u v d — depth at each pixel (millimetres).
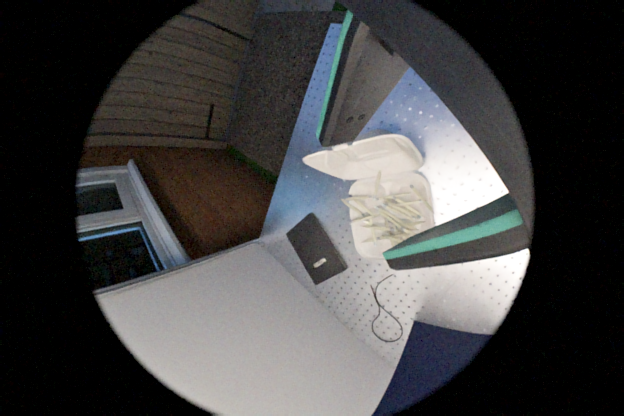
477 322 397
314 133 609
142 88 1308
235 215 1173
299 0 1338
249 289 637
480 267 390
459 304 423
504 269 358
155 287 519
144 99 1362
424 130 428
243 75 1839
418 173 450
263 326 545
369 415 402
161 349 394
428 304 468
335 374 487
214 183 1422
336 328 618
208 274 628
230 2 1388
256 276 693
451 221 65
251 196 1443
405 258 68
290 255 748
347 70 60
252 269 713
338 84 66
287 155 689
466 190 393
